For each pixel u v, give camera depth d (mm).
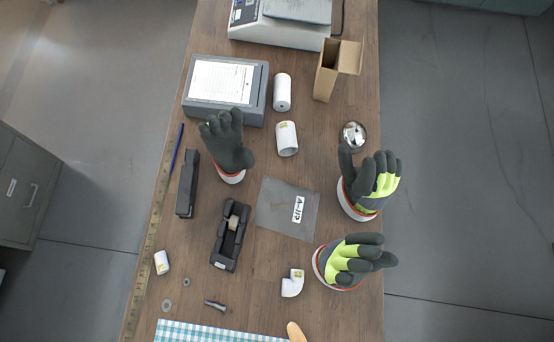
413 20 2186
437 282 1604
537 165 1849
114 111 1857
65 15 2080
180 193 710
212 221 741
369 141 829
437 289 1593
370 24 963
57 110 1844
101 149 1773
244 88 785
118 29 2059
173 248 717
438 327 1533
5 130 1346
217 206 754
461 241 1680
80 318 1484
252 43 921
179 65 1984
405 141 1867
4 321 1467
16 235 1461
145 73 1954
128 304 675
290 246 729
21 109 1837
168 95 1908
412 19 2189
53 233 1609
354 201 685
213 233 732
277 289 697
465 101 1979
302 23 848
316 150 814
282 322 675
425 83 2013
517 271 1639
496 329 1541
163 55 2004
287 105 817
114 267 1566
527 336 1536
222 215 747
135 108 1869
